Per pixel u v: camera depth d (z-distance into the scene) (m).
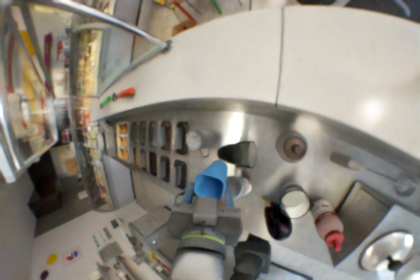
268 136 0.312
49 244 1.299
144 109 0.437
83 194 2.898
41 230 1.445
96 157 2.272
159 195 2.443
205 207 0.159
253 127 0.329
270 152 0.325
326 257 0.266
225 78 0.147
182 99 0.209
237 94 0.149
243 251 0.573
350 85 0.052
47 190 2.033
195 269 0.108
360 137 0.095
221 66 0.141
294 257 1.142
